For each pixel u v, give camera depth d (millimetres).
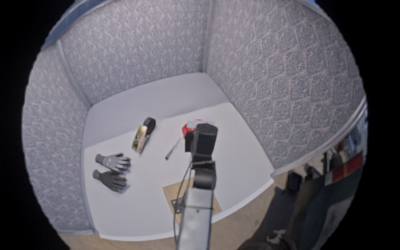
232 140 626
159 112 707
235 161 557
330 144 166
